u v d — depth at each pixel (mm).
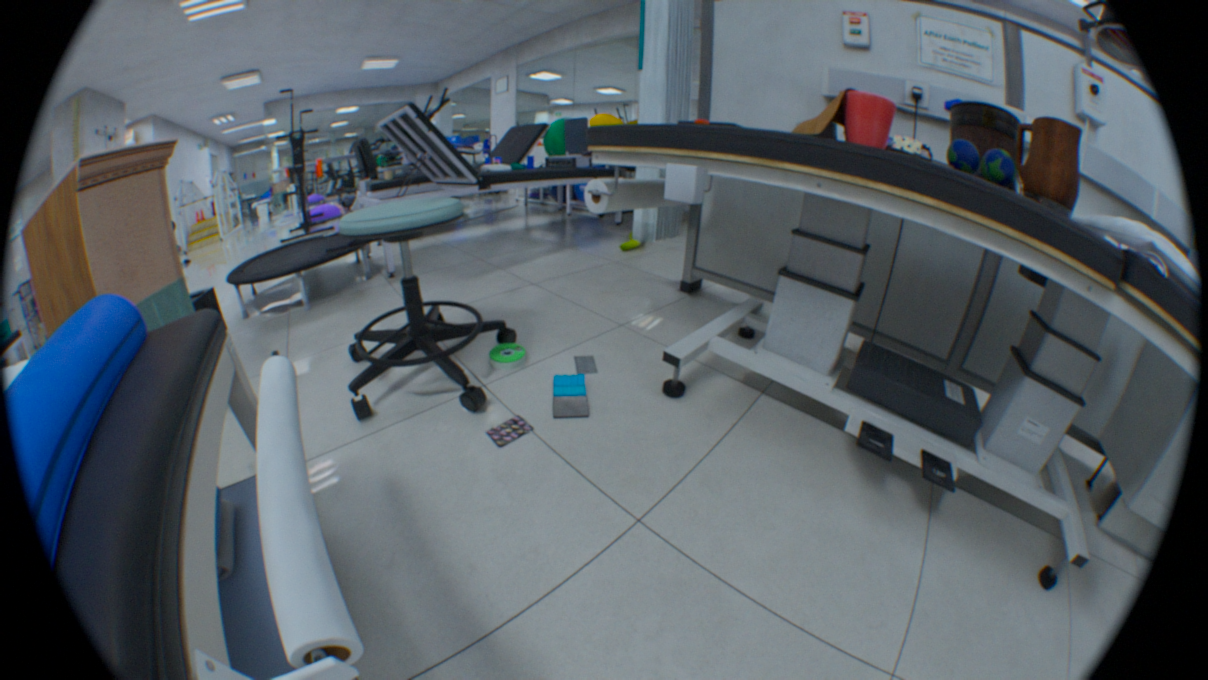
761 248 1376
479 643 391
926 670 236
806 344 853
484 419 880
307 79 3747
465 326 1019
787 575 498
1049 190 237
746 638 402
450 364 910
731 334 1357
